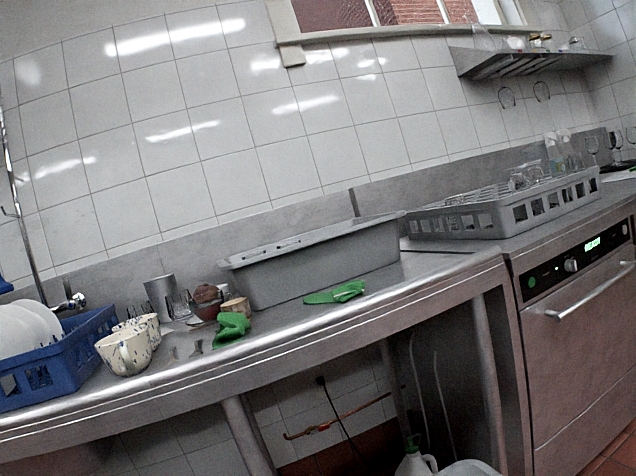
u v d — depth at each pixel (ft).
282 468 4.564
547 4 5.982
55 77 3.697
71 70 3.752
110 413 1.731
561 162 5.198
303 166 4.592
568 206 3.100
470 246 3.047
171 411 1.825
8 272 3.599
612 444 3.448
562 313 2.653
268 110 4.456
